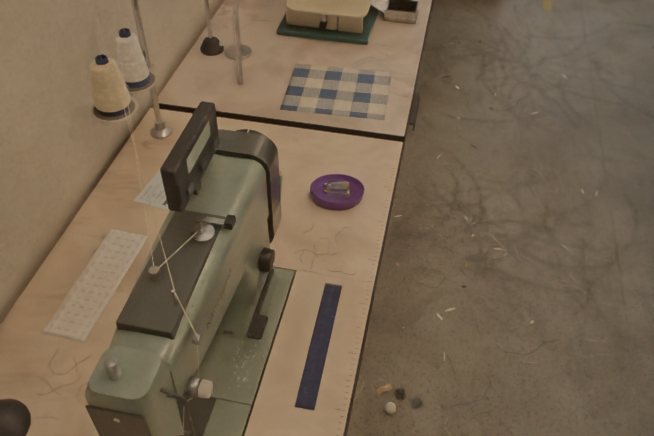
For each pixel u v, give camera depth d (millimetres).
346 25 1703
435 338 1961
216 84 1562
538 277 2134
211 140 899
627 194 2425
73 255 1169
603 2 3515
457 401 1812
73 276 1134
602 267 2168
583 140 2654
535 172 2510
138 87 1247
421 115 2767
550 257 2197
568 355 1922
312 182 1278
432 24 3328
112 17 1293
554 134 2681
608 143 2642
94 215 1242
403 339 1957
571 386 1848
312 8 1646
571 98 2867
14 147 1051
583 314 2029
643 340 1962
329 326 1061
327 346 1034
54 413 950
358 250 1183
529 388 1843
